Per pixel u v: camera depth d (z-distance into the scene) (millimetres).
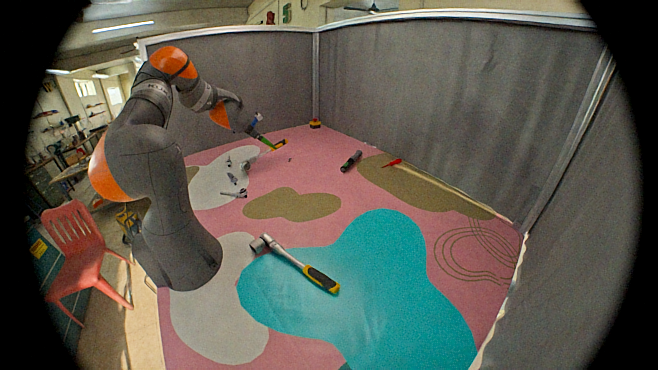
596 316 105
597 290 123
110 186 255
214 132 1281
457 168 892
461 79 709
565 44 321
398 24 822
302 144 1337
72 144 2561
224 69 1101
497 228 679
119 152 252
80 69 2494
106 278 1095
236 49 1079
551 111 448
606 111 254
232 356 325
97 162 235
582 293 143
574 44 301
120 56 3047
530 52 424
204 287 465
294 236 660
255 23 2950
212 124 1243
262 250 603
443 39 680
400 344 369
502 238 629
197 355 306
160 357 760
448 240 643
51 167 2024
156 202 346
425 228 697
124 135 263
